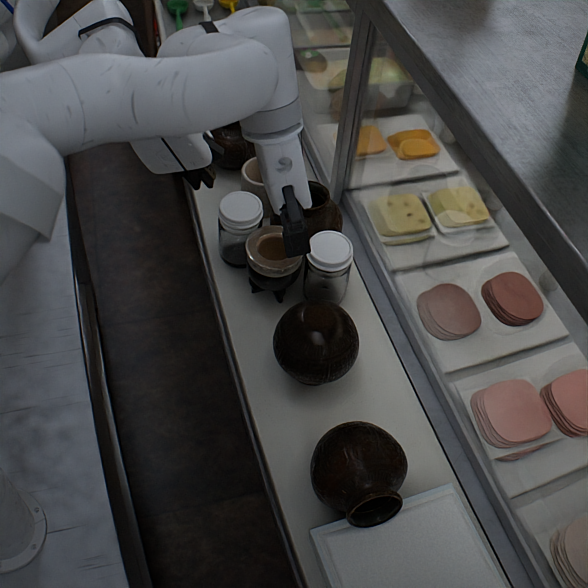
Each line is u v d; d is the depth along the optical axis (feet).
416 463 2.933
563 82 2.773
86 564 2.393
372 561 2.415
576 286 1.997
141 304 6.259
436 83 2.680
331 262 3.330
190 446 5.186
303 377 2.973
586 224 2.061
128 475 4.841
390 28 3.043
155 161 2.922
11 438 2.766
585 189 2.206
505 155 2.283
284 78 2.393
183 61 1.865
